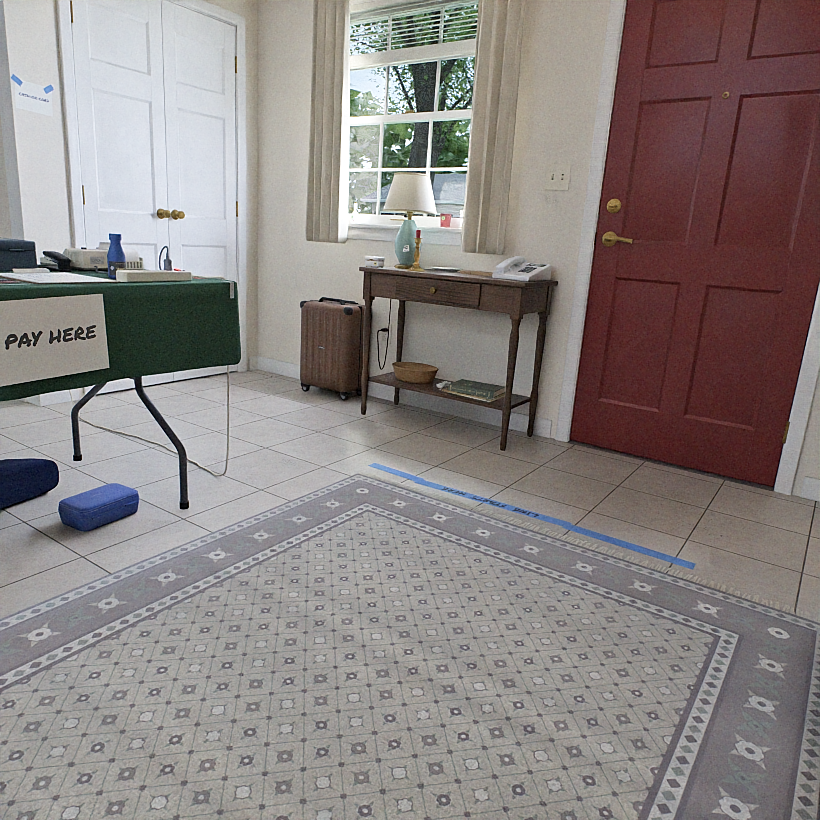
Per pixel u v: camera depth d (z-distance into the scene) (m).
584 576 1.820
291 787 1.071
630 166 2.714
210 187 3.712
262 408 3.345
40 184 2.953
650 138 2.652
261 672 1.345
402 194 3.061
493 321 3.211
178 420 3.053
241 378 3.981
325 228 3.600
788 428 2.537
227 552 1.831
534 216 2.993
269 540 1.917
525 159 2.970
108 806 1.016
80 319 1.640
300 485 2.363
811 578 1.903
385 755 1.150
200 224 3.702
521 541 2.011
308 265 3.858
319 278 3.826
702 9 2.467
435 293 2.945
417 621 1.557
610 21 2.643
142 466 2.452
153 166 3.396
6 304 1.490
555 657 1.453
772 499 2.512
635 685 1.376
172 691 1.274
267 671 1.349
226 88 3.668
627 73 2.657
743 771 1.163
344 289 3.730
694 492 2.535
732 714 1.307
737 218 2.522
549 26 2.803
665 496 2.475
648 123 2.647
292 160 3.786
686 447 2.783
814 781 1.151
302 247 3.861
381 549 1.904
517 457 2.822
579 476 2.634
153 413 2.107
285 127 3.772
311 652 1.419
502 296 2.762
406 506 2.220
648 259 2.737
